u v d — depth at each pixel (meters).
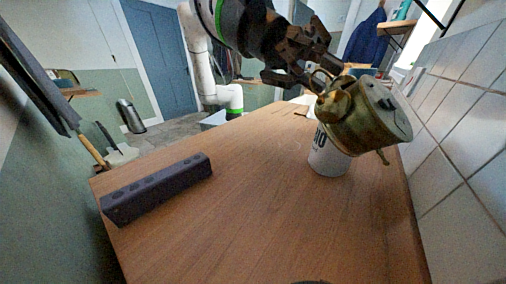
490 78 0.178
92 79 2.082
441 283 0.136
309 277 0.201
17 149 0.242
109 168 0.786
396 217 0.235
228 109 1.001
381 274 0.204
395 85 0.751
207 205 0.301
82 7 1.816
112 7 2.006
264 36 0.224
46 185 0.252
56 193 0.265
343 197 0.318
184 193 0.328
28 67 0.278
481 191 0.135
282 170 0.396
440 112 0.252
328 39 0.211
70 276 0.170
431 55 0.411
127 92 2.439
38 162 0.279
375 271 0.207
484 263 0.111
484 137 0.154
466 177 0.155
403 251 0.188
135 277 0.201
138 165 0.414
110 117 1.885
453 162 0.180
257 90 2.598
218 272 0.206
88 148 0.676
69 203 0.286
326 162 0.350
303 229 0.258
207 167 0.358
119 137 2.031
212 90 0.888
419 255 0.166
